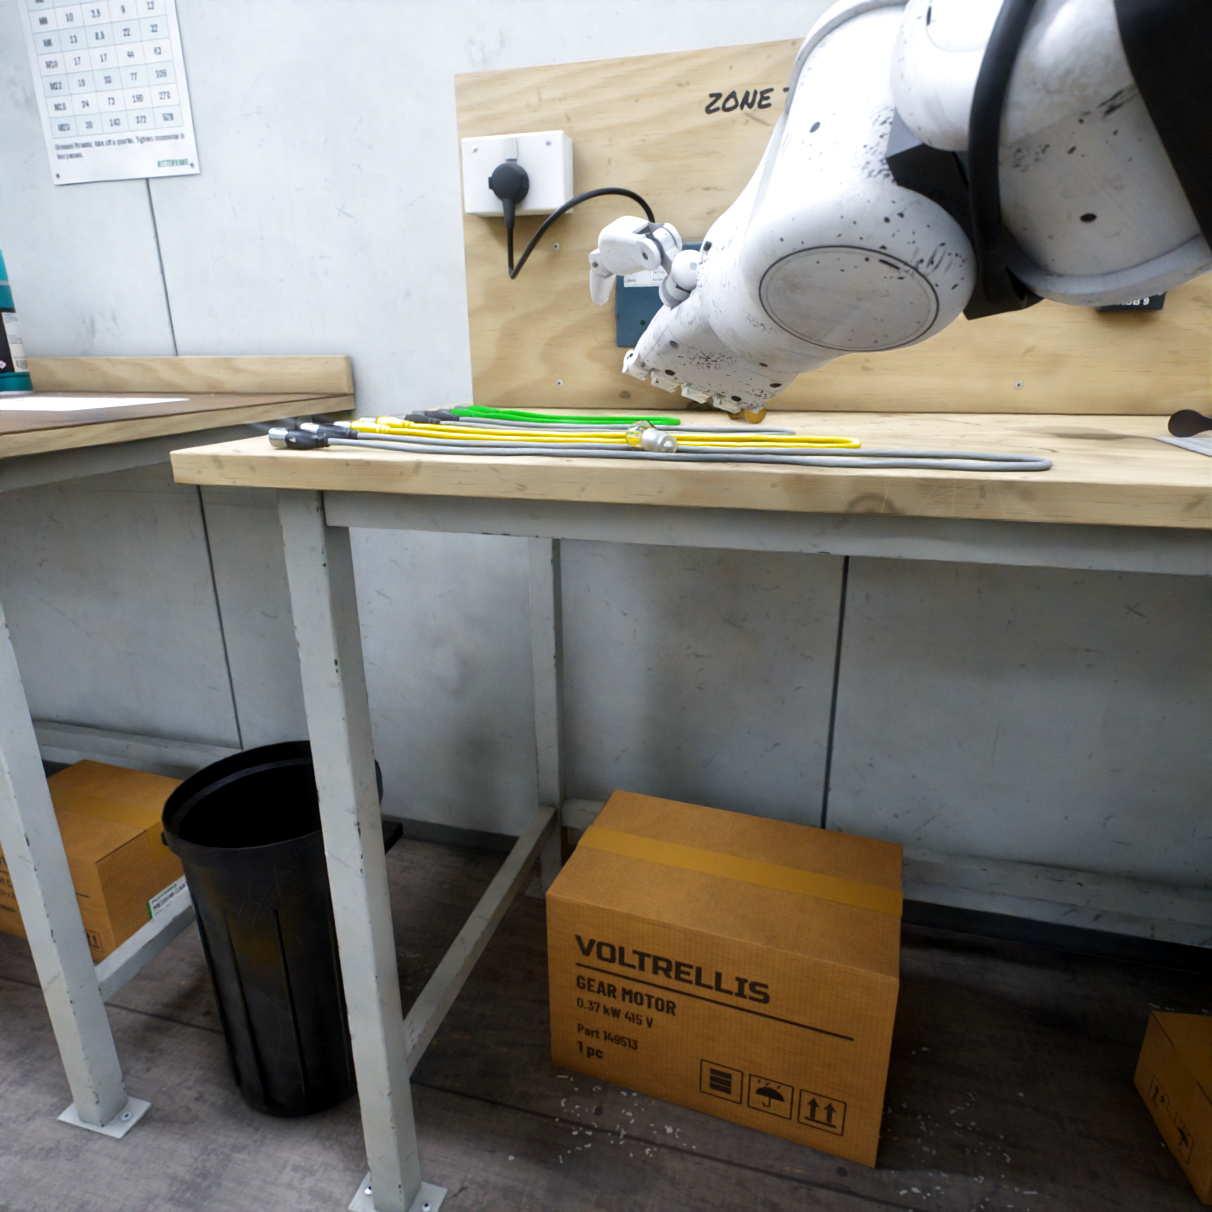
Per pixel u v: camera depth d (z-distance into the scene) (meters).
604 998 1.016
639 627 1.309
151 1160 0.962
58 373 1.440
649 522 0.574
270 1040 0.961
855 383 0.864
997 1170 0.941
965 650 1.179
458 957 1.017
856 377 0.862
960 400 0.842
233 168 1.260
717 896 0.988
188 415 0.978
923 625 1.185
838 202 0.237
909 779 1.263
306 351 1.321
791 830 1.120
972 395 0.837
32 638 1.695
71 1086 0.987
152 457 0.998
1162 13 0.167
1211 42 0.167
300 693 1.544
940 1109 1.016
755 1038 0.949
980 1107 1.019
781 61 0.794
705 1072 0.992
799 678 1.262
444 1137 0.987
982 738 1.212
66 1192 0.927
